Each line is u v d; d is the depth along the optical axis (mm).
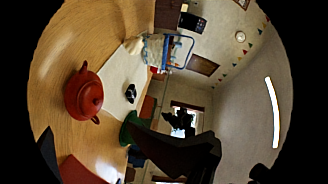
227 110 1951
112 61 162
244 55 985
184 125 452
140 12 166
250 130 822
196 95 2956
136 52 188
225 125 1838
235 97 1687
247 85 1217
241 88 1461
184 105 2645
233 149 1099
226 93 2171
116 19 102
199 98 2914
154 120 2094
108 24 92
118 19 108
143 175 1606
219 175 931
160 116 2534
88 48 79
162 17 775
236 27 594
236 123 1399
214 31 977
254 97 930
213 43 1241
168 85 3025
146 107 1218
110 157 205
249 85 1138
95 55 103
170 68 2428
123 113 308
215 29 925
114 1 57
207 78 2363
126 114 345
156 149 55
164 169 52
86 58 84
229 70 1654
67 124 58
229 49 1151
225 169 910
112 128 229
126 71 254
